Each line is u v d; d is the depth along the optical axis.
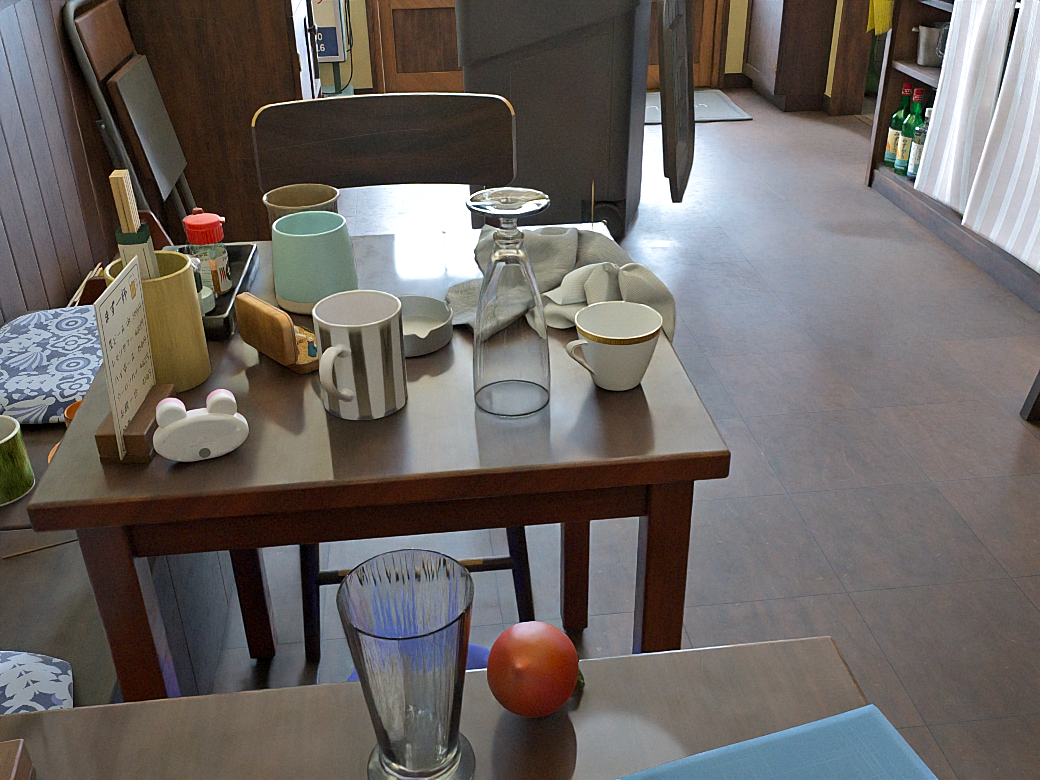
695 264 3.108
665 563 0.977
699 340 2.653
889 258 3.126
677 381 1.007
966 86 2.984
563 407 0.965
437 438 0.920
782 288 2.939
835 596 1.773
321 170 1.679
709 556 1.874
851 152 4.122
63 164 2.160
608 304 1.012
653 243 3.268
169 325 0.966
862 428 2.259
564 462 0.883
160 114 2.586
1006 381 2.436
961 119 3.023
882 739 0.608
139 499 0.848
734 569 1.841
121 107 2.336
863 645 1.667
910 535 1.920
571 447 0.903
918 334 2.664
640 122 3.399
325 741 0.617
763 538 1.919
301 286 1.136
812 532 1.932
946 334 2.662
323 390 0.960
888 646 1.664
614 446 0.904
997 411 2.314
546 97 3.117
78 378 1.532
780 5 4.498
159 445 0.871
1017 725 1.516
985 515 1.971
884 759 0.595
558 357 1.056
